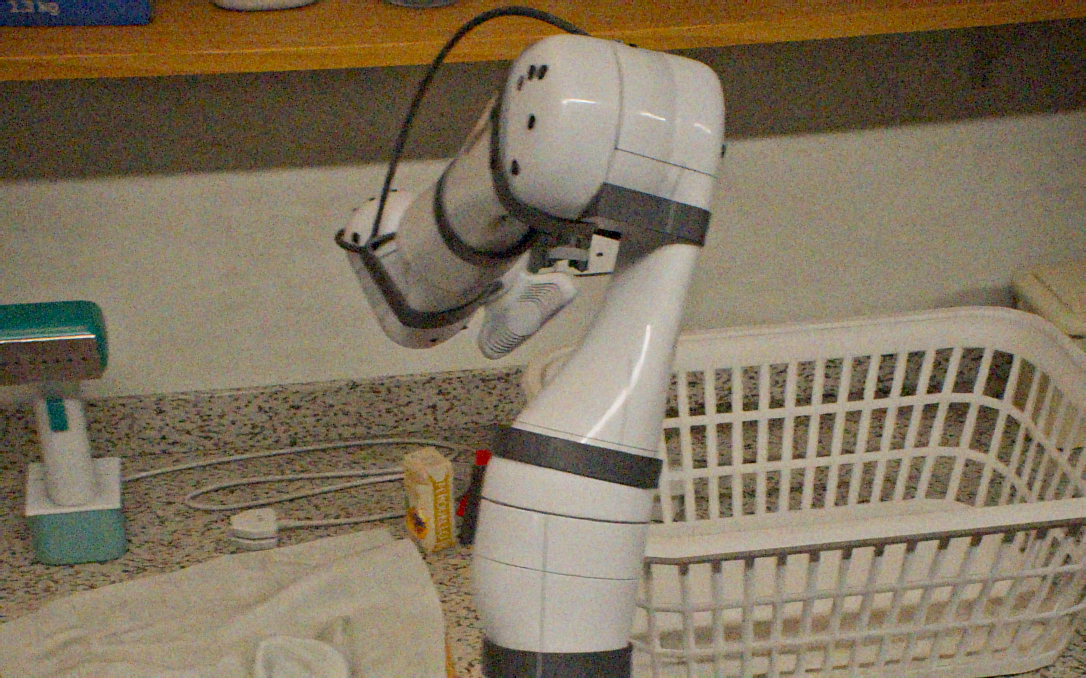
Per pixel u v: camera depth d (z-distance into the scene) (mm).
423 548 1823
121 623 1719
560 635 928
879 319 1783
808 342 1774
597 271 1963
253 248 1887
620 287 952
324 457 1984
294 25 1570
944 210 2013
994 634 1619
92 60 1501
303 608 1723
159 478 1945
